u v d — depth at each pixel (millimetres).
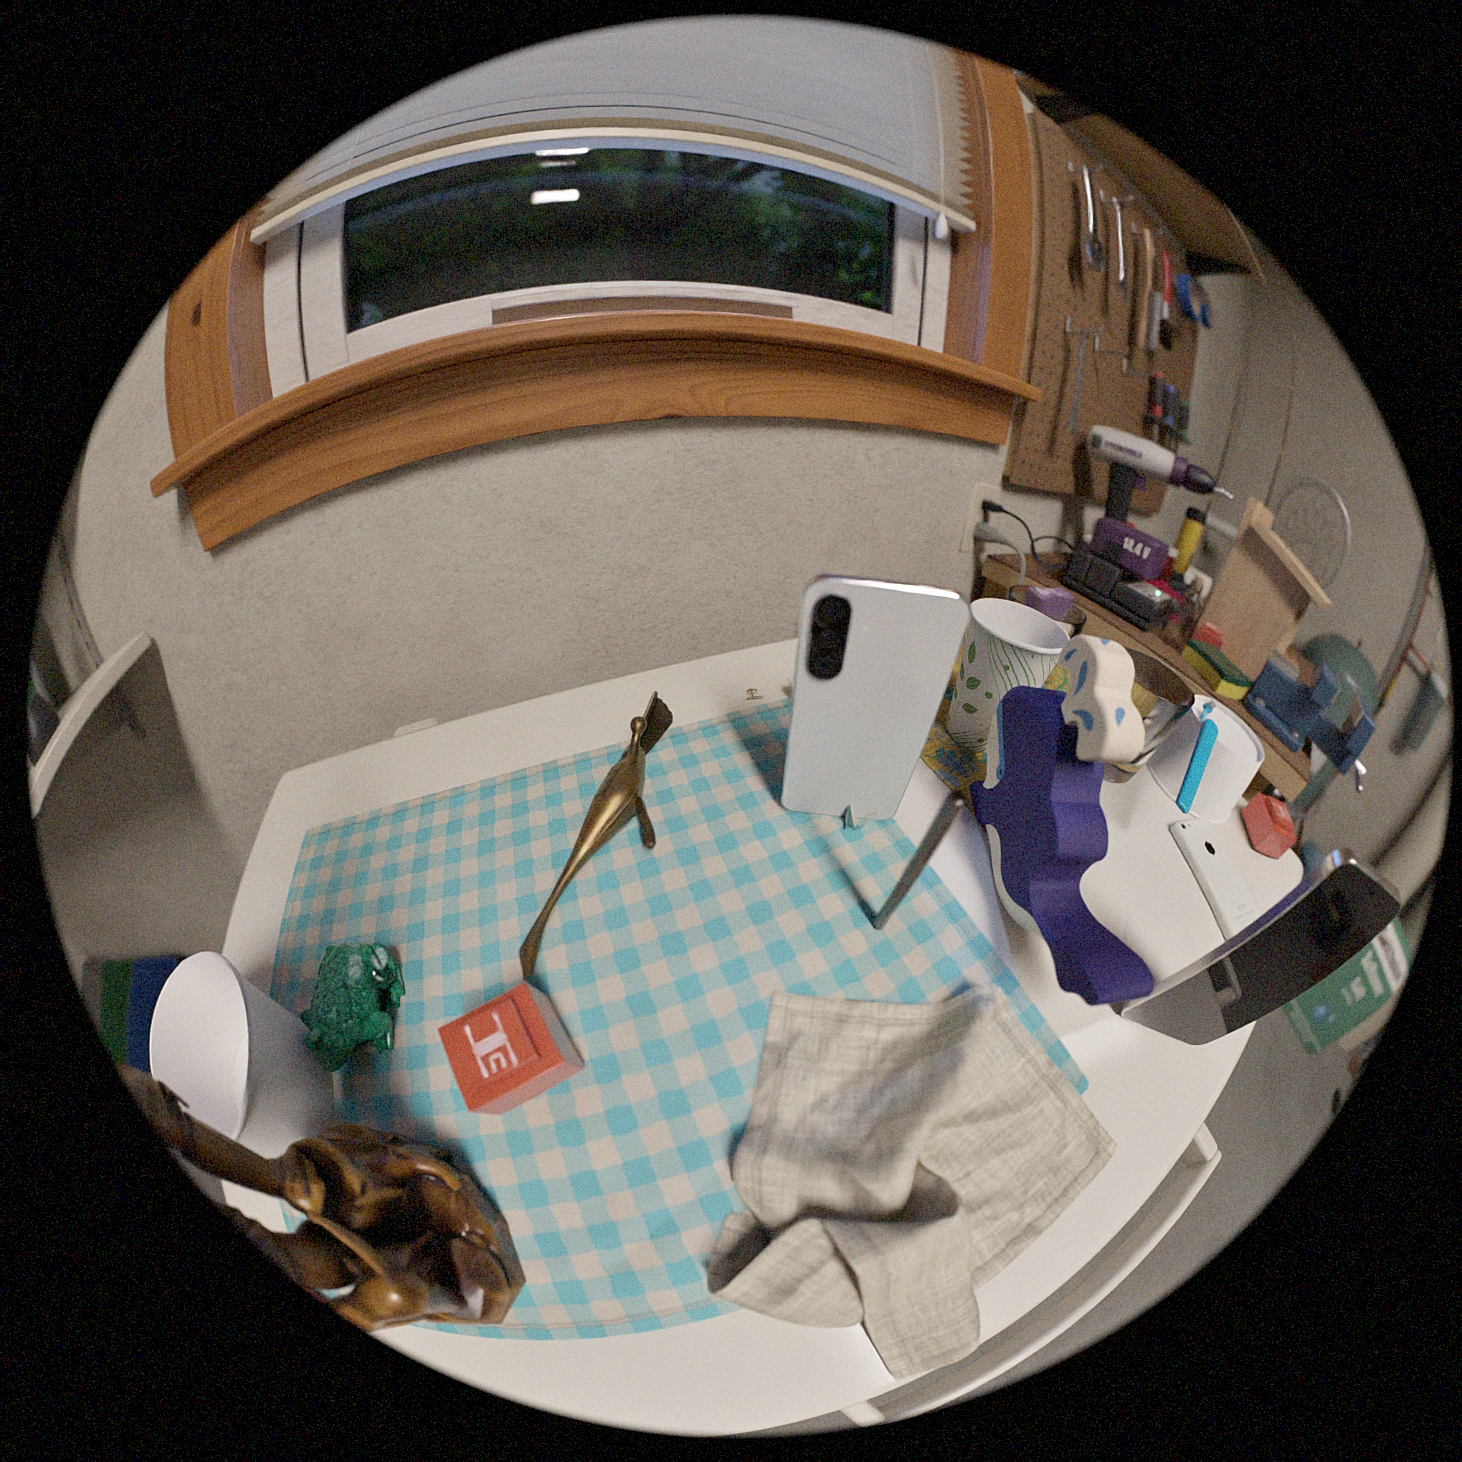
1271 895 182
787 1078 158
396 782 291
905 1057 158
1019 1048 156
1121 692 161
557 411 292
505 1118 134
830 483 450
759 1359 51
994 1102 138
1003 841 228
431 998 173
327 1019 125
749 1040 174
